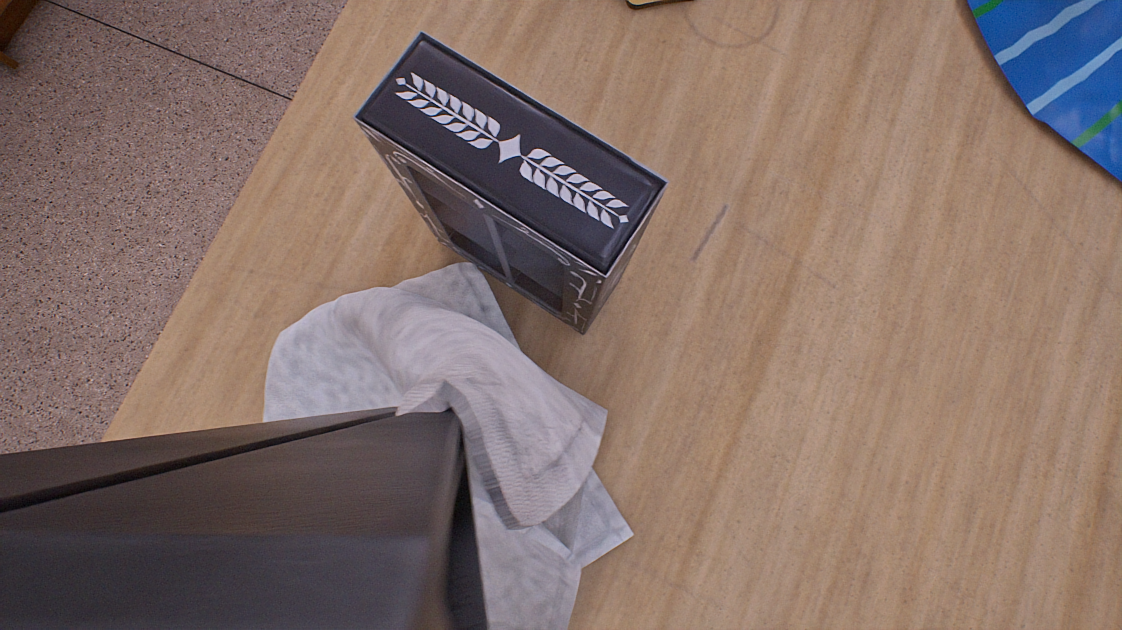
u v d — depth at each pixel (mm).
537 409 122
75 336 1164
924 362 309
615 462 298
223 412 300
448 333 140
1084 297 317
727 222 323
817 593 287
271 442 63
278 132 330
